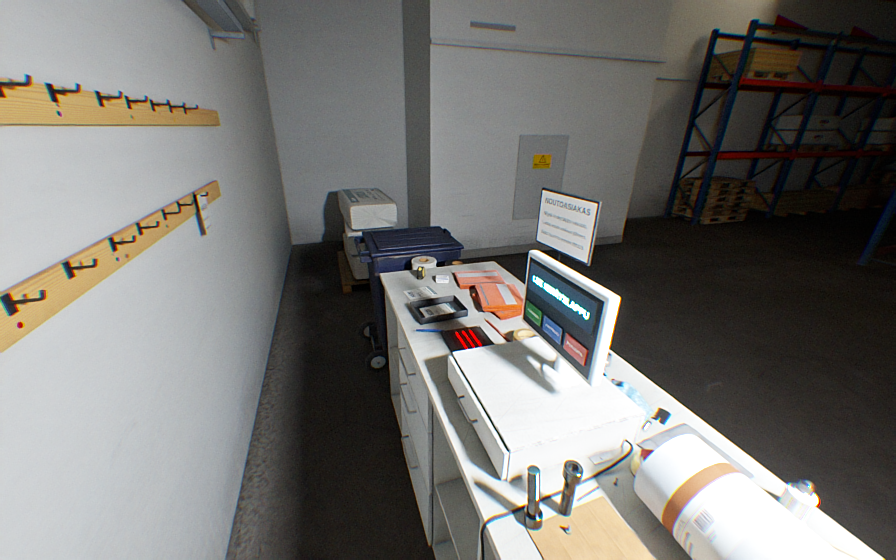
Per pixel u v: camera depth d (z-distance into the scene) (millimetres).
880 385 2791
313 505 1862
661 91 7005
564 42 4642
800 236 6730
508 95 4677
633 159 5668
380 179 5982
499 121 4771
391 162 5933
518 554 720
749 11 6937
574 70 4824
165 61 1610
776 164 8772
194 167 1819
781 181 7810
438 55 4243
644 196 7870
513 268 5040
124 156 1182
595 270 5001
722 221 7649
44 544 722
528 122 4901
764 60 6388
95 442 897
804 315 3841
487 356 1161
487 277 1991
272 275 3726
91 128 1027
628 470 900
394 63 5401
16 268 731
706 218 7464
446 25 4150
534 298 1080
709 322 3679
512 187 5198
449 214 5053
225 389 1893
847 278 4824
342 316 3716
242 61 3452
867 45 8218
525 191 5273
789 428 2377
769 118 7890
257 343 2723
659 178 7809
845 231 7103
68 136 929
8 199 732
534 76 4688
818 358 3115
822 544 576
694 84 7178
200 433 1520
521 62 4569
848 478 2039
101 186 1042
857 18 7828
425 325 1548
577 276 895
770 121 7910
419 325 1548
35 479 719
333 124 5457
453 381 1152
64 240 872
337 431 2315
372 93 5462
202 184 1909
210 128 2168
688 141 7437
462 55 4324
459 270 2149
